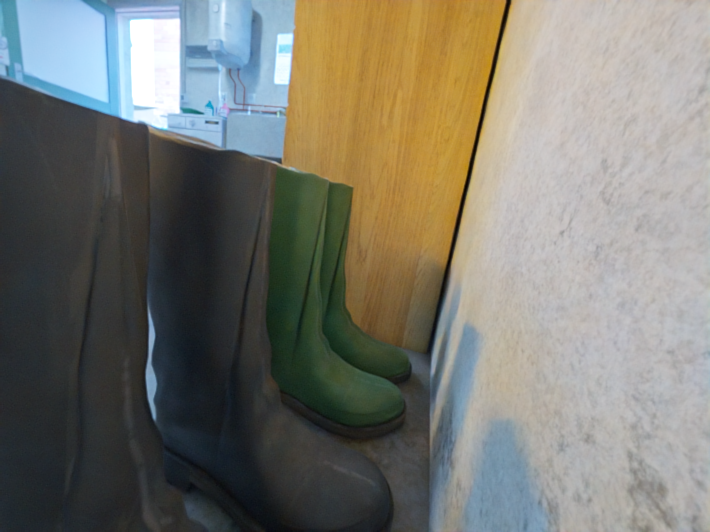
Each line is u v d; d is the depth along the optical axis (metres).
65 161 0.113
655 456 0.065
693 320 0.063
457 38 0.515
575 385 0.100
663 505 0.061
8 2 2.316
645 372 0.073
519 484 0.125
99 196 0.125
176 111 8.335
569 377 0.104
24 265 0.113
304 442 0.296
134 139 0.137
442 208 0.575
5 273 0.111
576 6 0.175
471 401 0.227
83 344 0.131
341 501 0.259
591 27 0.148
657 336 0.071
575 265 0.116
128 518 0.157
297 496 0.257
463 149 0.545
